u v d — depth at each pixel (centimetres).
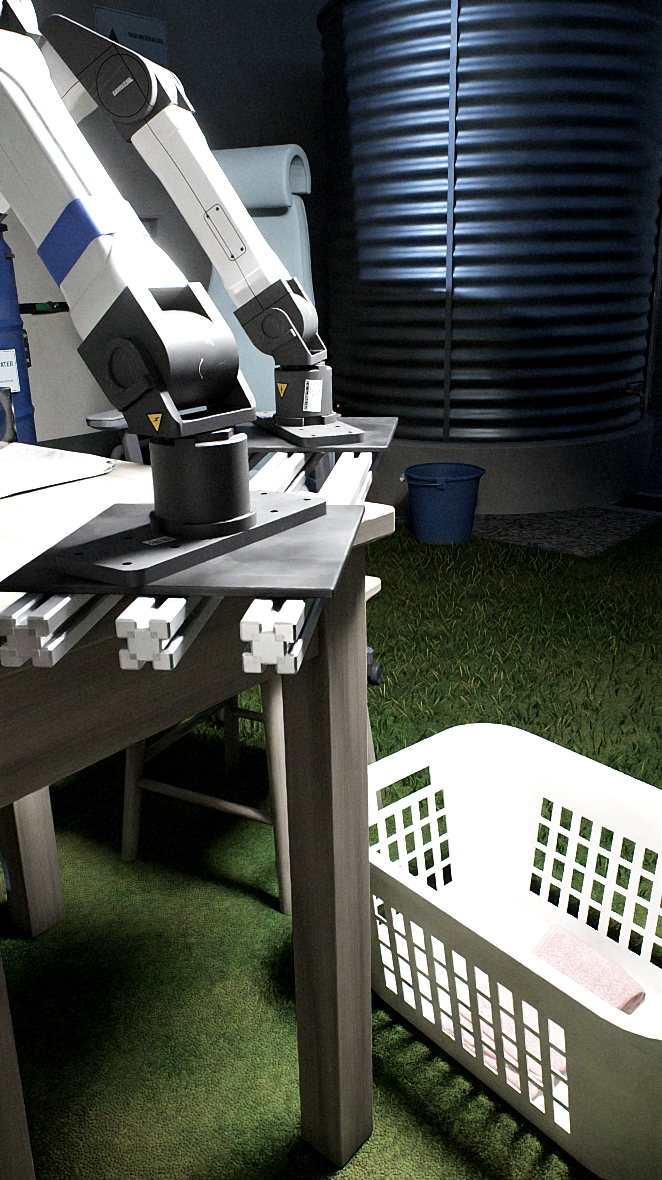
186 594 52.8
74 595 53.8
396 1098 112.7
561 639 248.4
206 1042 121.5
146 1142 108.0
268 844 162.5
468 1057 114.6
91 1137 108.9
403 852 137.4
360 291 382.5
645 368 417.1
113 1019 125.6
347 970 97.2
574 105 336.6
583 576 298.1
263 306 96.5
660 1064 90.1
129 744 69.0
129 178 366.2
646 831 126.1
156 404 55.4
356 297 383.8
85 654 64.3
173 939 140.1
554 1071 101.1
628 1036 87.2
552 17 325.1
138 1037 122.6
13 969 135.2
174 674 71.2
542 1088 104.2
